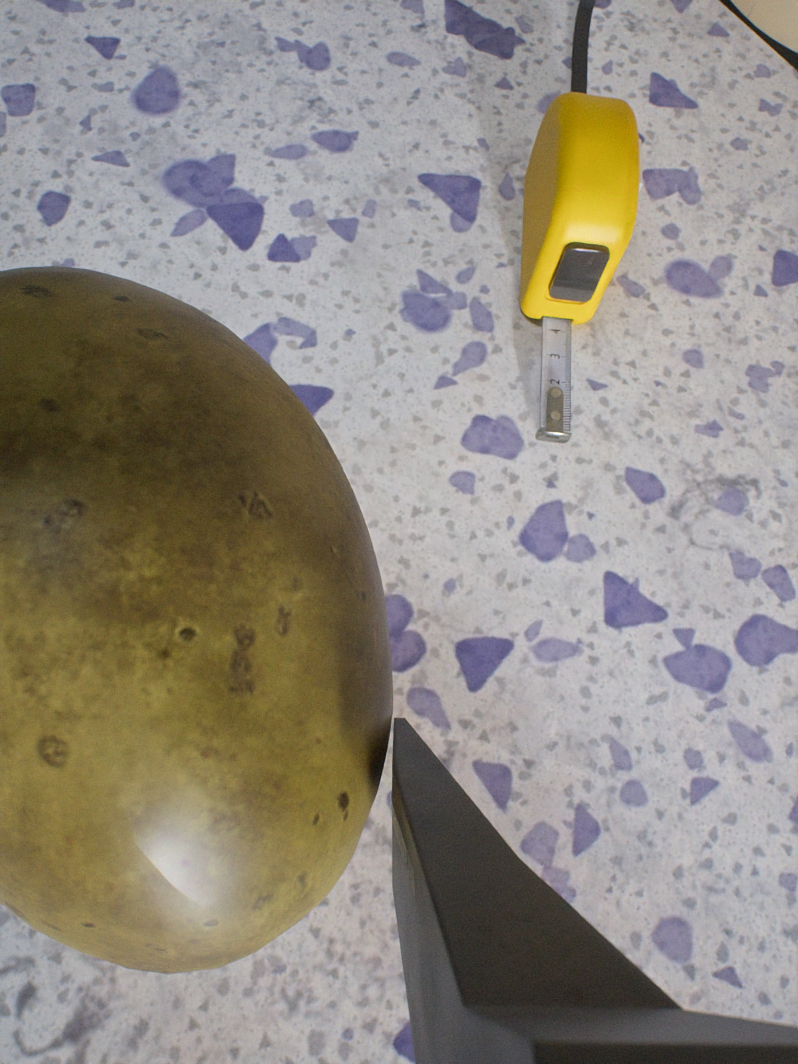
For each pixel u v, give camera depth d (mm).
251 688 94
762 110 354
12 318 103
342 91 341
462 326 304
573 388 298
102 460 91
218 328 116
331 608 103
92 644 87
